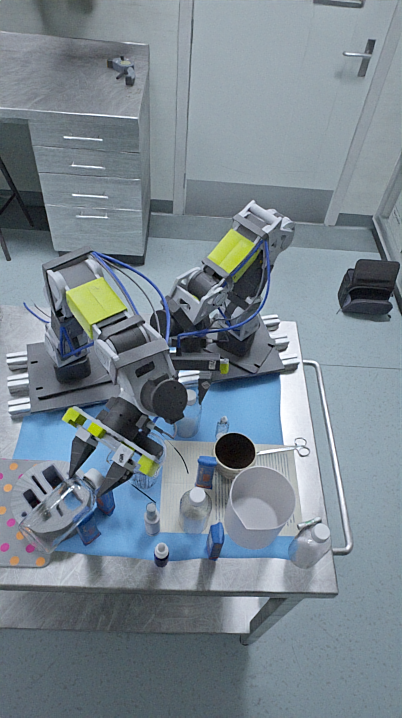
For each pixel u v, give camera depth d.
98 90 2.148
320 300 2.713
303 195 3.000
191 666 1.566
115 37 2.317
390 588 1.765
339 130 2.671
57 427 1.065
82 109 2.022
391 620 1.697
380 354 2.491
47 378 1.090
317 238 3.077
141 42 2.333
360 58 2.380
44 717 1.454
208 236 3.002
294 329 1.307
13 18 2.257
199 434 1.081
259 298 1.058
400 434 2.192
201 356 0.916
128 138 2.120
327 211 3.092
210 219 3.117
